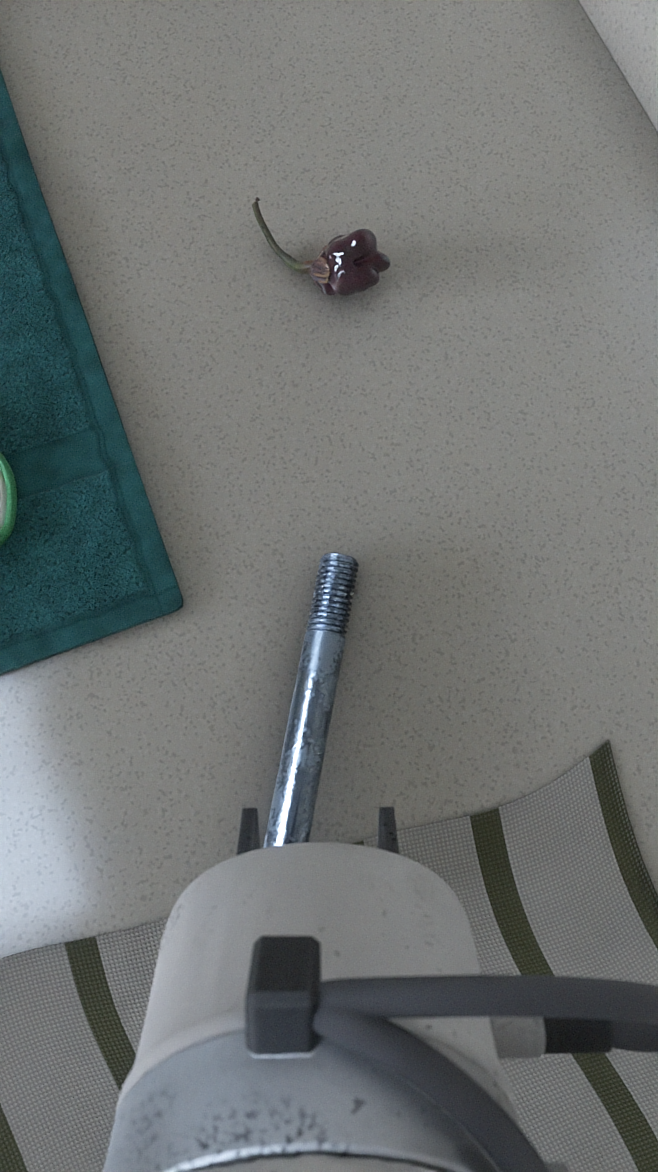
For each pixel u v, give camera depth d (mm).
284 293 339
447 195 351
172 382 329
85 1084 272
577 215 351
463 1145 121
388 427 327
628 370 336
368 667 306
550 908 288
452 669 307
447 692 305
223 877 181
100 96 357
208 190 348
